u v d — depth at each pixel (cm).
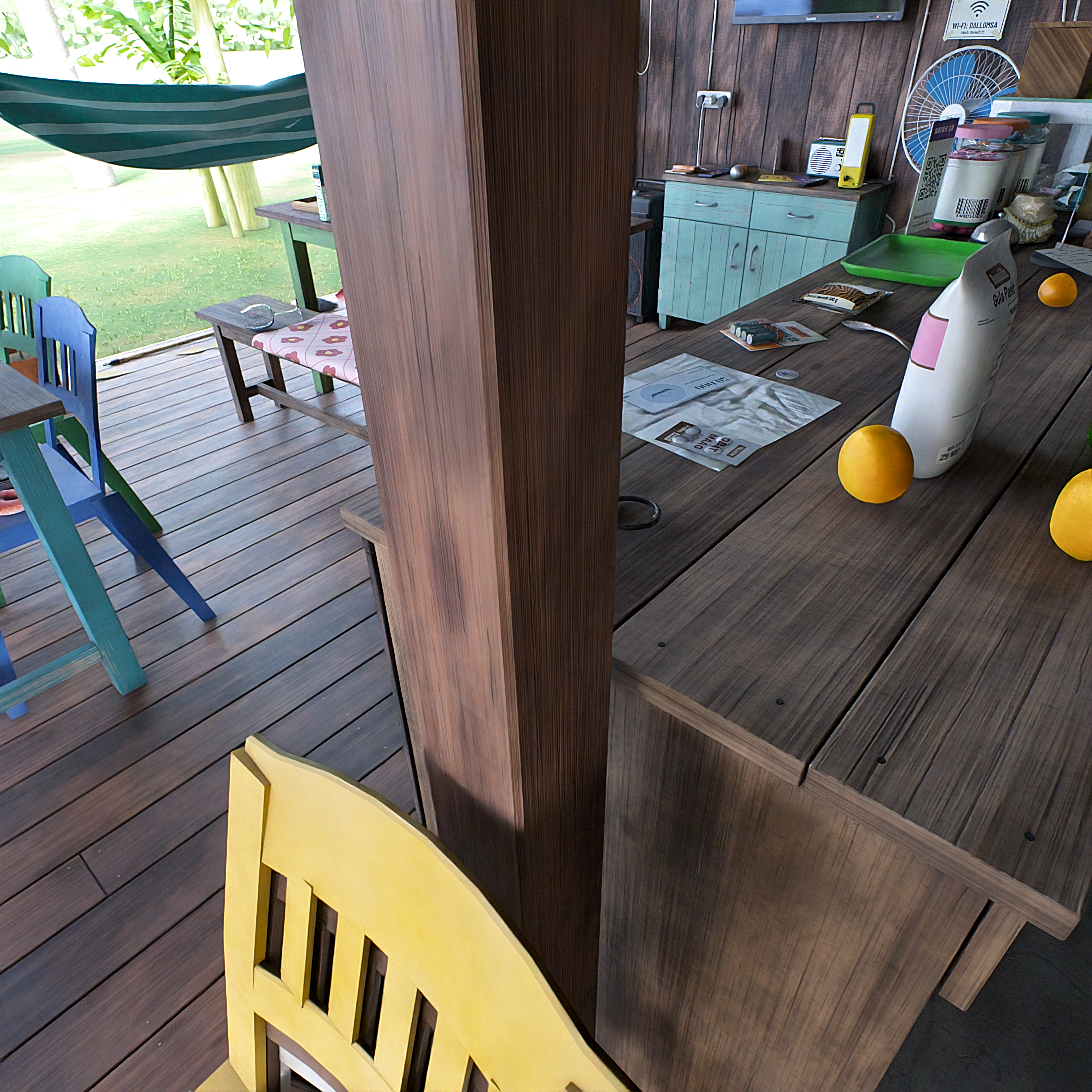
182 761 159.6
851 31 298.4
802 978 58.2
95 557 223.2
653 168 381.5
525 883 47.6
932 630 52.7
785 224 313.4
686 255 350.3
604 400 33.8
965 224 144.8
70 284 473.2
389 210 27.1
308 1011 54.7
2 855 142.1
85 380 162.0
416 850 43.1
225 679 179.7
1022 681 48.5
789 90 323.1
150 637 192.9
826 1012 58.1
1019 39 266.0
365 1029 53.6
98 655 167.9
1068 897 36.5
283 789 50.0
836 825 48.0
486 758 42.5
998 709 46.5
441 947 43.1
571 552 36.6
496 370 27.7
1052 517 58.2
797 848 51.6
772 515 65.5
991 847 38.8
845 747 44.4
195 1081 110.6
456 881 41.0
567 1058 35.9
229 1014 63.2
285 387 307.2
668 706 49.6
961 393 64.5
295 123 382.4
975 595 55.8
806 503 67.0
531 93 24.1
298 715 169.7
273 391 291.3
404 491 35.3
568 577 37.2
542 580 35.5
